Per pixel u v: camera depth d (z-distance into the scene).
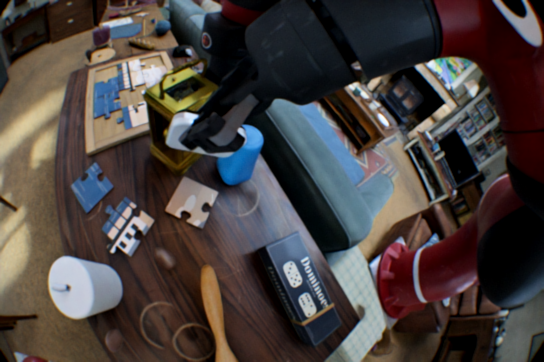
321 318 0.243
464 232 0.232
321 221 0.451
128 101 0.329
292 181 0.492
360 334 0.689
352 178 1.116
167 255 0.228
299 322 0.234
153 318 0.194
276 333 0.249
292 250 0.282
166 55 0.436
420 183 2.603
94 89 0.295
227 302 0.250
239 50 0.225
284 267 0.265
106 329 0.150
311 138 0.473
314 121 1.237
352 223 0.409
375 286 0.353
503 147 1.597
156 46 0.577
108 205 0.233
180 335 0.198
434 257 0.274
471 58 0.051
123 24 0.590
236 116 0.111
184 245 0.266
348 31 0.065
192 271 0.253
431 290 0.251
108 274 0.170
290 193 0.522
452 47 0.051
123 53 0.494
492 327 0.645
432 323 0.797
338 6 0.059
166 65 0.415
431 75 2.065
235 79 0.121
